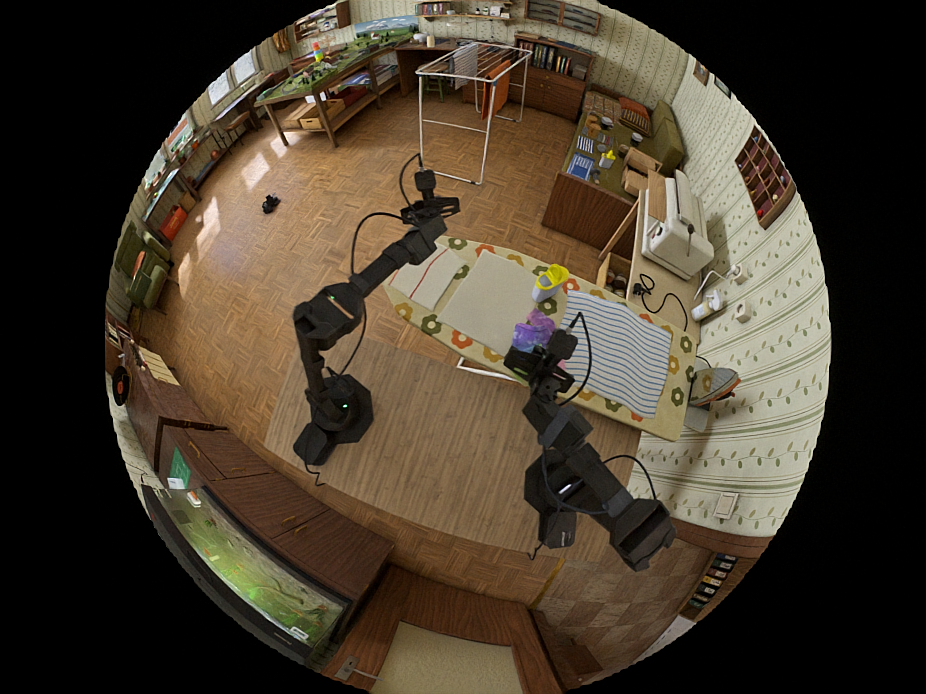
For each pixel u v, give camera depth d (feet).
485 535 2.318
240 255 6.333
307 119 6.390
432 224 1.922
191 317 5.813
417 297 2.781
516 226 6.459
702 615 1.936
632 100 6.373
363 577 2.857
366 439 2.565
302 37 5.542
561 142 7.547
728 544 1.255
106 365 1.938
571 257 6.244
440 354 5.593
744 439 1.830
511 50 5.945
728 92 1.535
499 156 7.215
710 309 3.021
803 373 1.160
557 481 2.222
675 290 3.518
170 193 6.108
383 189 6.817
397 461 2.514
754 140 1.567
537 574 4.349
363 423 2.579
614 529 1.119
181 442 2.872
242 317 5.800
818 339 0.928
